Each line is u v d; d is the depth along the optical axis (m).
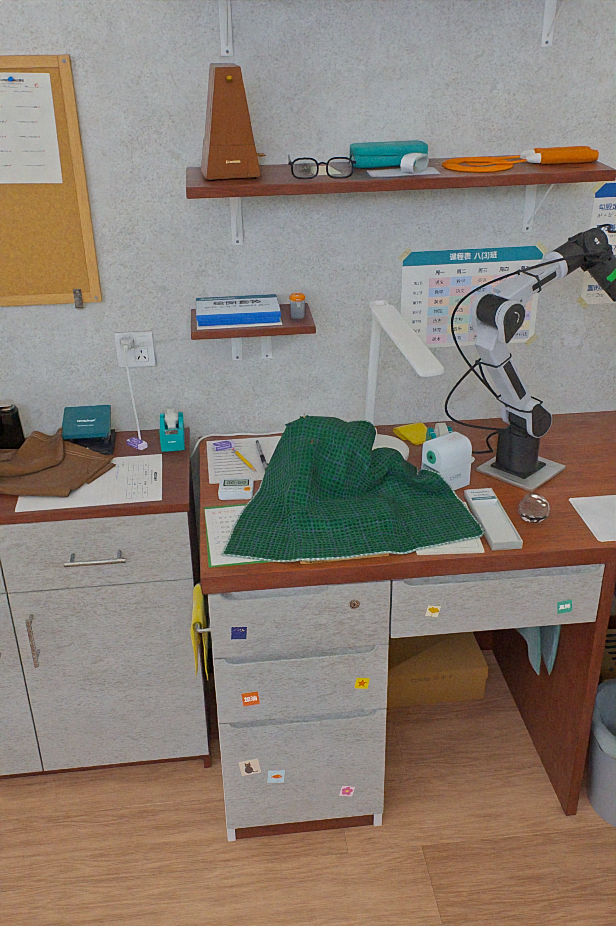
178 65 1.851
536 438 1.983
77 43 1.813
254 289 2.085
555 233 2.102
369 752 1.970
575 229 2.103
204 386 2.184
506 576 1.805
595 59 1.935
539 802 2.171
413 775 2.248
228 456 2.129
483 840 2.079
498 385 1.912
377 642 1.829
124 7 1.793
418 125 1.956
